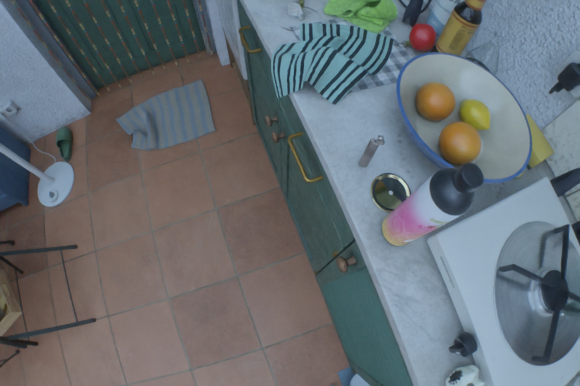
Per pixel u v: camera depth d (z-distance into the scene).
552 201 0.396
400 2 0.646
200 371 1.103
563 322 0.324
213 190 1.384
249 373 1.105
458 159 0.426
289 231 1.317
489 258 0.365
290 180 1.019
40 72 1.134
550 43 0.381
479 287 0.351
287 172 0.993
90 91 1.541
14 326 1.115
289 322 1.182
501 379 0.309
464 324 0.367
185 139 1.466
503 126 0.460
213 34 1.517
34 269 1.227
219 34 1.441
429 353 0.372
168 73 1.651
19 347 1.039
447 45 0.498
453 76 0.490
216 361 1.120
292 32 0.588
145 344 1.134
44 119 1.405
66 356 1.088
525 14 0.403
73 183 1.392
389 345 0.495
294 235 1.311
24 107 1.255
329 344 1.149
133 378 1.077
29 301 1.167
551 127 0.446
